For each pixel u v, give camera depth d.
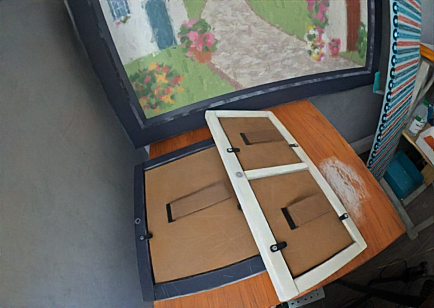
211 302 0.199
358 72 0.405
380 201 0.232
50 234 0.153
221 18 0.293
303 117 0.393
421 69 0.374
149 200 0.276
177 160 0.320
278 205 0.224
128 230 0.344
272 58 0.362
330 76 0.403
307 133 0.360
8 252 0.084
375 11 0.283
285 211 0.218
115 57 0.291
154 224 0.247
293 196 0.239
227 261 0.199
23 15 0.118
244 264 0.189
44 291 0.105
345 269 0.187
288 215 0.214
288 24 0.316
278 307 0.541
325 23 0.319
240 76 0.377
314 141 0.343
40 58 0.175
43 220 0.149
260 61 0.362
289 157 0.300
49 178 0.180
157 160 0.324
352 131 0.801
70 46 0.255
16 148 0.130
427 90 0.465
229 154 0.272
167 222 0.246
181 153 0.324
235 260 0.198
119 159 0.401
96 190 0.283
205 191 0.266
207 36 0.311
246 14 0.294
